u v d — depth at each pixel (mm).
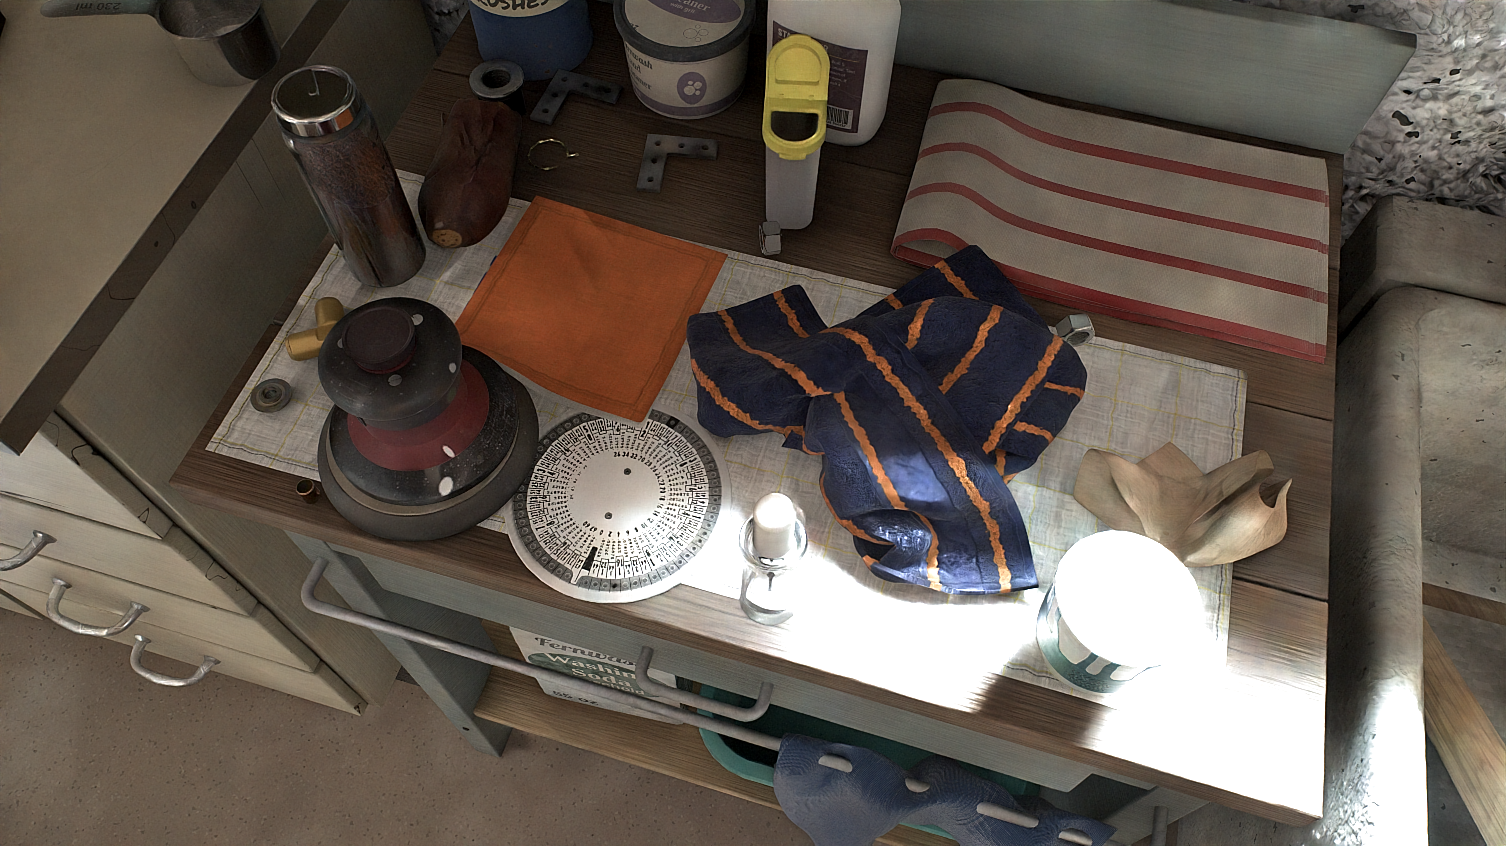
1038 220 866
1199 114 919
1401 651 699
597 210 879
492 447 726
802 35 758
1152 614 659
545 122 920
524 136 919
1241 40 851
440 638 875
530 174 898
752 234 868
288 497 748
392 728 1523
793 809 924
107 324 789
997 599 714
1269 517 707
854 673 689
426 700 1543
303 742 1513
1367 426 802
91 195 817
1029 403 729
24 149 839
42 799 1475
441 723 1527
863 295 837
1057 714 677
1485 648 896
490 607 813
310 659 1238
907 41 941
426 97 941
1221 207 875
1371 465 778
